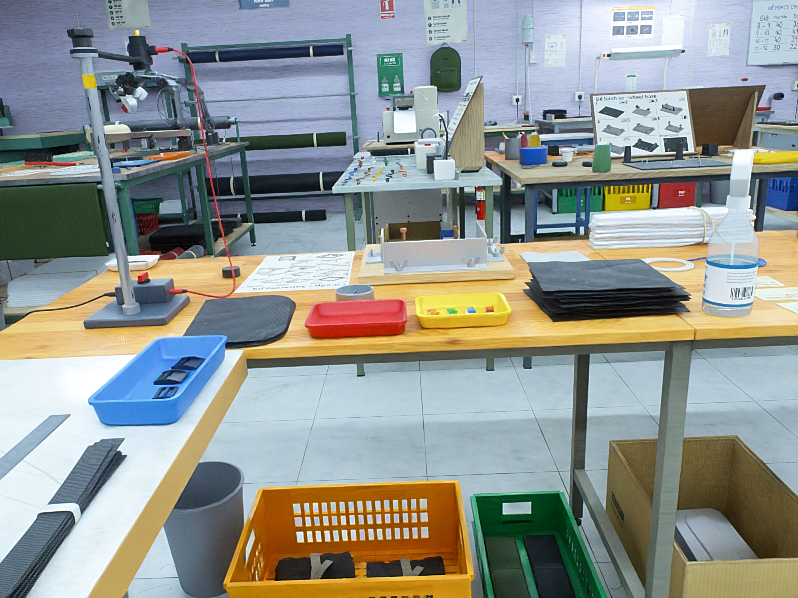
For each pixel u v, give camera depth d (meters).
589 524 1.683
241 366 0.912
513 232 5.321
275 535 1.605
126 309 1.072
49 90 6.456
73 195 2.779
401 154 3.700
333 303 1.050
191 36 6.290
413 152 3.695
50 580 0.487
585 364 1.540
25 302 3.219
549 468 1.944
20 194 2.782
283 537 1.606
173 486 0.639
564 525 1.580
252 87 6.429
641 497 1.373
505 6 6.181
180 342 0.896
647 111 2.860
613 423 2.187
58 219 2.811
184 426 0.715
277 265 1.419
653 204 5.982
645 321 0.962
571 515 1.535
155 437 0.694
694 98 2.958
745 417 2.180
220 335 0.895
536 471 1.932
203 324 1.033
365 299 1.105
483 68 6.353
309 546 1.615
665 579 1.098
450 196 4.066
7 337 1.042
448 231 2.873
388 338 0.949
